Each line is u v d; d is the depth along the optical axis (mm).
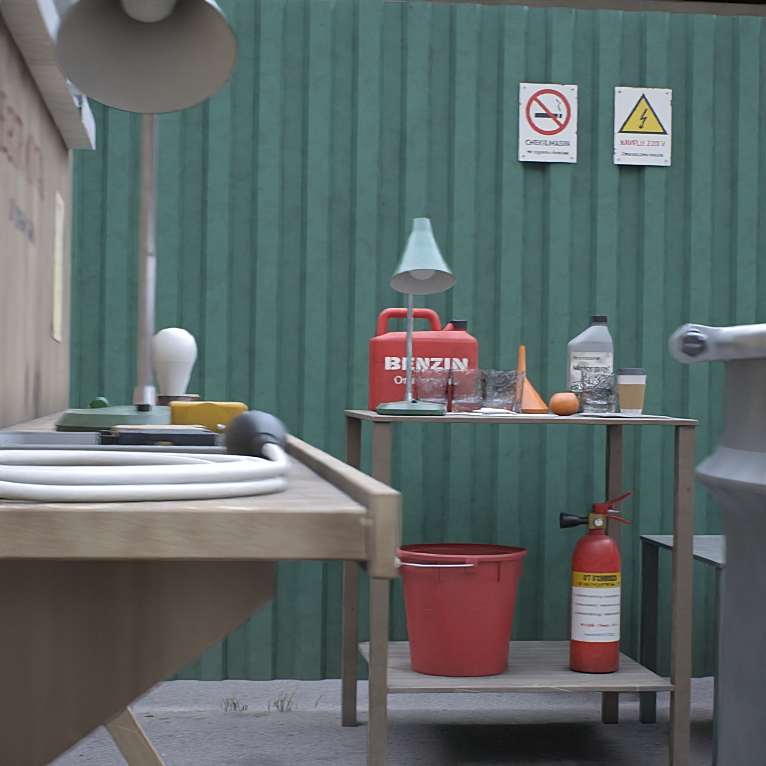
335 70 4321
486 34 4367
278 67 4286
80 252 4241
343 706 4079
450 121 4352
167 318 4255
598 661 3704
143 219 1469
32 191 2031
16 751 872
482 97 4367
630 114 4390
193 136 4279
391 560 725
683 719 3577
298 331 4312
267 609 4287
